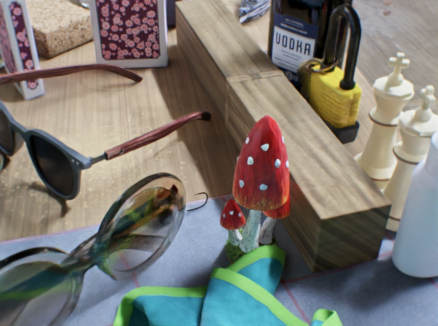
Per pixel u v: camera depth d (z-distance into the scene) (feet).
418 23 9.118
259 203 1.008
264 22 2.044
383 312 1.050
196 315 1.015
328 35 1.350
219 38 1.609
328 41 1.358
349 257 1.119
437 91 7.472
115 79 1.723
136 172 1.373
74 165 1.188
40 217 1.250
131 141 1.252
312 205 1.057
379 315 1.044
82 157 1.174
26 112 1.580
